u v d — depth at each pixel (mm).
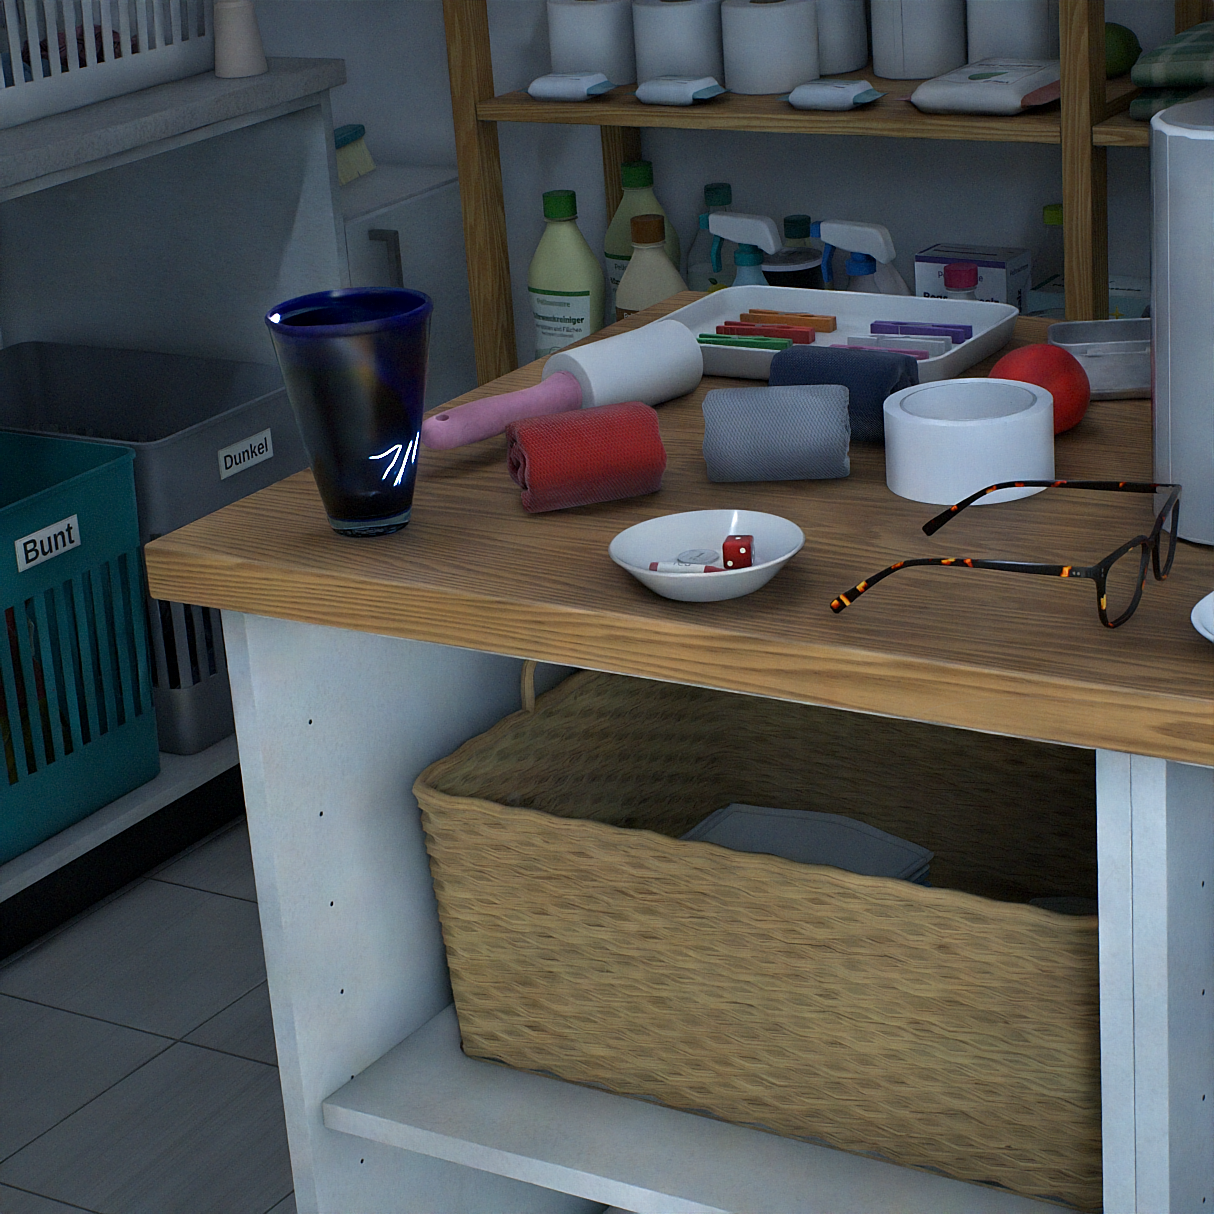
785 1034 1752
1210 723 1368
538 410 1838
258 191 3535
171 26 3343
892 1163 1746
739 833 2064
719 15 3269
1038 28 3153
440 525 1706
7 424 3782
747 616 1520
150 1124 2864
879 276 3350
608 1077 1849
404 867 1922
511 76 3701
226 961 3193
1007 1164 1699
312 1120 1868
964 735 2066
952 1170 1724
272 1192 2724
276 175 3512
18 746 3169
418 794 1841
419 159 3824
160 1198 2729
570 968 1833
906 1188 1721
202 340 3666
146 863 3428
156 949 3235
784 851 2026
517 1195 2097
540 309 3400
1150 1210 1528
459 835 1837
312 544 1690
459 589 1595
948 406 1736
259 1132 2833
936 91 3014
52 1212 2719
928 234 3452
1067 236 2960
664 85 3189
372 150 3861
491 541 1670
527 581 1599
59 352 3771
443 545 1670
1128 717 1391
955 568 1567
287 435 3496
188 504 3356
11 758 3314
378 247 3570
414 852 1930
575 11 3309
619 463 1702
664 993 1793
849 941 1700
